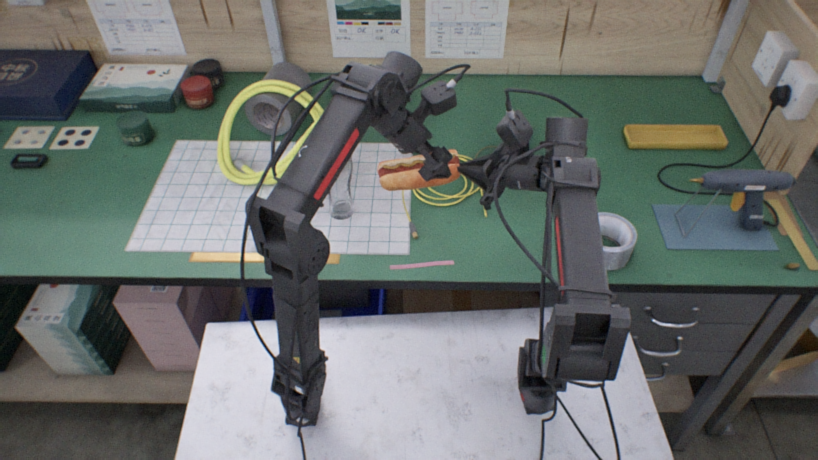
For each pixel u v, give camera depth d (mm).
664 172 1374
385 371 1107
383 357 1128
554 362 719
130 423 1828
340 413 1051
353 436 1022
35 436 1801
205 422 1040
